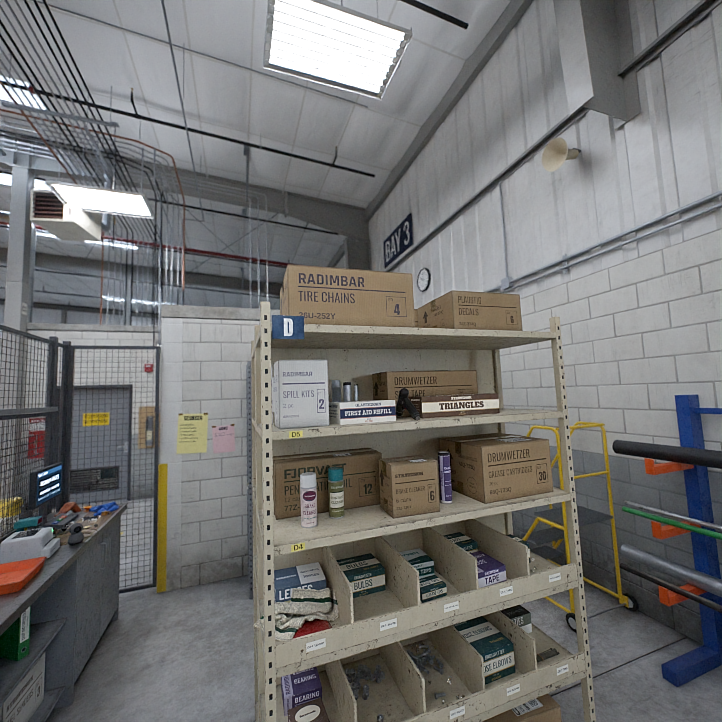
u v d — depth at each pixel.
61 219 5.407
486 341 1.783
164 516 3.405
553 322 1.770
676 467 2.305
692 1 2.472
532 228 3.802
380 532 1.350
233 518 3.613
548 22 3.584
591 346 3.171
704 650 2.270
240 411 3.737
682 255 2.519
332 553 1.739
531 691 1.507
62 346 3.151
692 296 2.467
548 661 1.673
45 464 2.878
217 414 3.657
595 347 3.134
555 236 3.520
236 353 3.779
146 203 5.506
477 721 1.409
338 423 1.443
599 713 1.947
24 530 2.215
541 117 3.673
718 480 2.338
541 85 3.670
